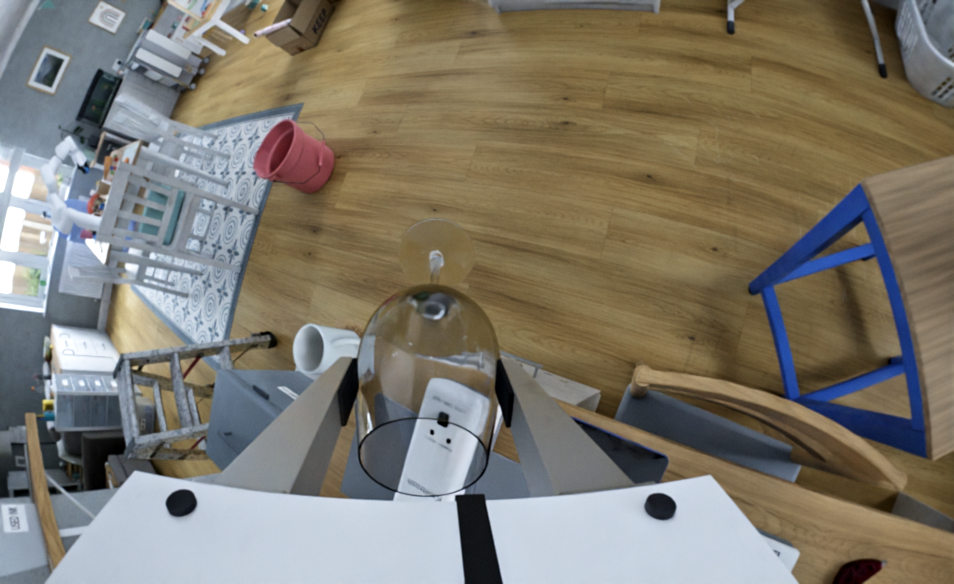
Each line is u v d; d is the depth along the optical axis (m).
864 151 0.775
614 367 1.160
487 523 0.057
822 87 0.839
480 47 1.507
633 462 0.447
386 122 1.707
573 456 0.105
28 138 2.292
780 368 0.835
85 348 3.044
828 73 0.821
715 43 1.034
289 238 1.942
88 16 2.254
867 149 0.768
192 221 1.810
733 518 0.056
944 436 0.231
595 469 0.099
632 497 0.064
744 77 0.987
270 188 2.096
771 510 0.361
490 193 1.415
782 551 0.314
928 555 0.218
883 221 0.299
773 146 0.947
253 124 2.340
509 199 1.377
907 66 0.606
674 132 1.112
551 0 1.271
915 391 0.281
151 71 2.771
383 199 1.655
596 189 1.231
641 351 1.126
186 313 2.488
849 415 0.477
